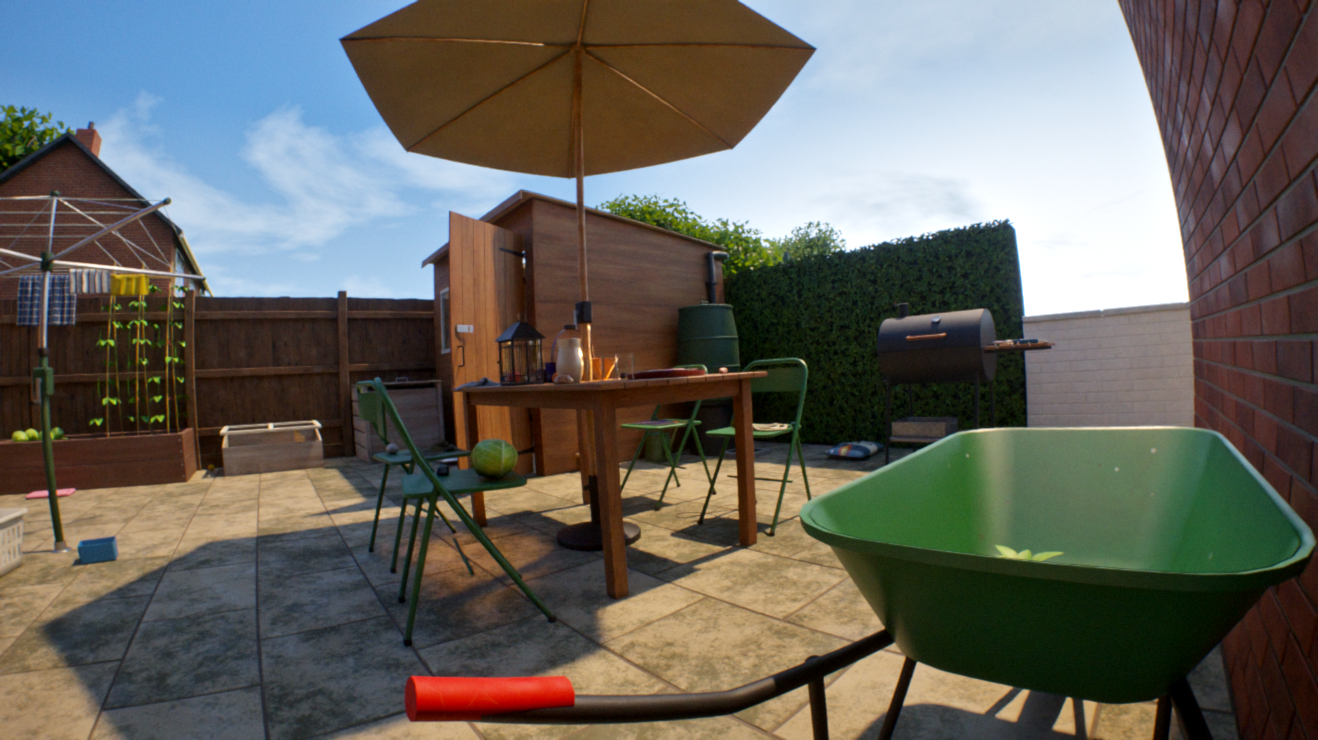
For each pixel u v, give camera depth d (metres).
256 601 1.490
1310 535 0.255
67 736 0.576
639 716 0.398
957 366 2.946
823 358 4.697
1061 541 0.836
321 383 5.142
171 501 2.802
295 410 4.929
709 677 1.172
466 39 2.044
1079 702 0.784
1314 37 0.274
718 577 1.838
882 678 1.068
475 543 2.330
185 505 2.733
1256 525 0.367
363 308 5.503
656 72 2.551
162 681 0.884
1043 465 0.979
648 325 4.783
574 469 4.180
